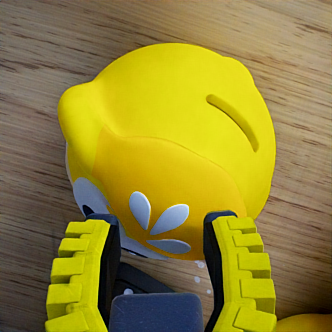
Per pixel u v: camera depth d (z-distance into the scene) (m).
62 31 0.325
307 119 0.341
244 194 0.265
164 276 0.389
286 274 0.385
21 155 0.356
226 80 0.269
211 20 0.320
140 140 0.242
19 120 0.347
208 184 0.246
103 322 0.192
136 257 0.383
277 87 0.334
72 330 0.186
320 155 0.350
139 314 0.144
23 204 0.370
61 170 0.359
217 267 0.214
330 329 0.358
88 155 0.248
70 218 0.373
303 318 0.376
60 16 0.321
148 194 0.245
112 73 0.276
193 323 0.141
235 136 0.258
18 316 0.406
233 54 0.327
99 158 0.247
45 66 0.333
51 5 0.319
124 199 0.249
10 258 0.387
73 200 0.368
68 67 0.333
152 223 0.252
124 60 0.281
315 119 0.341
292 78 0.332
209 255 0.232
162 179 0.243
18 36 0.326
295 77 0.331
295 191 0.360
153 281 0.383
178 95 0.255
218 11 0.318
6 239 0.381
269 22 0.319
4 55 0.331
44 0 0.318
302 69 0.329
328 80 0.331
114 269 0.234
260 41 0.324
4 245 0.383
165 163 0.242
